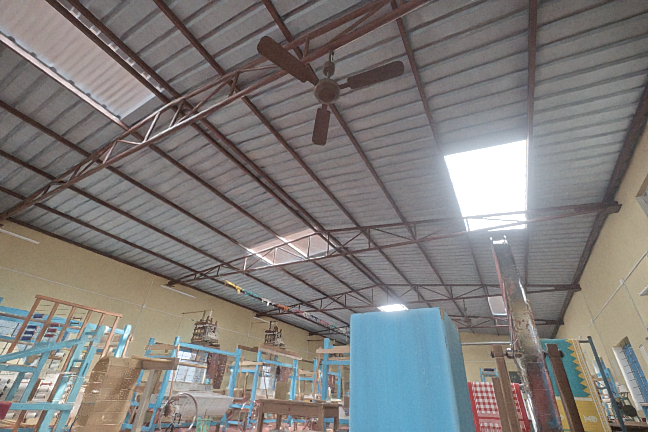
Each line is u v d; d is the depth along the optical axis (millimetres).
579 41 2639
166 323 8342
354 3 2655
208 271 8006
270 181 5309
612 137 3460
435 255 7150
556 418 520
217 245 7304
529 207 4777
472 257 6923
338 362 5567
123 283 7586
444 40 2839
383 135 4037
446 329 240
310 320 12757
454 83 3177
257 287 9571
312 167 4862
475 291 9006
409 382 232
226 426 7378
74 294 6654
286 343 12709
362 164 4596
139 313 7771
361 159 4496
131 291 7713
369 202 5527
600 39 2600
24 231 6145
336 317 12705
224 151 4726
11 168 4878
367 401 240
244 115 4116
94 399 1998
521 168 4196
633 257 4204
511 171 4293
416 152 4181
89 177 5135
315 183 5256
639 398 5460
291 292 10073
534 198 4666
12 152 4623
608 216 4684
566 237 5521
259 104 3860
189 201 5816
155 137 3566
